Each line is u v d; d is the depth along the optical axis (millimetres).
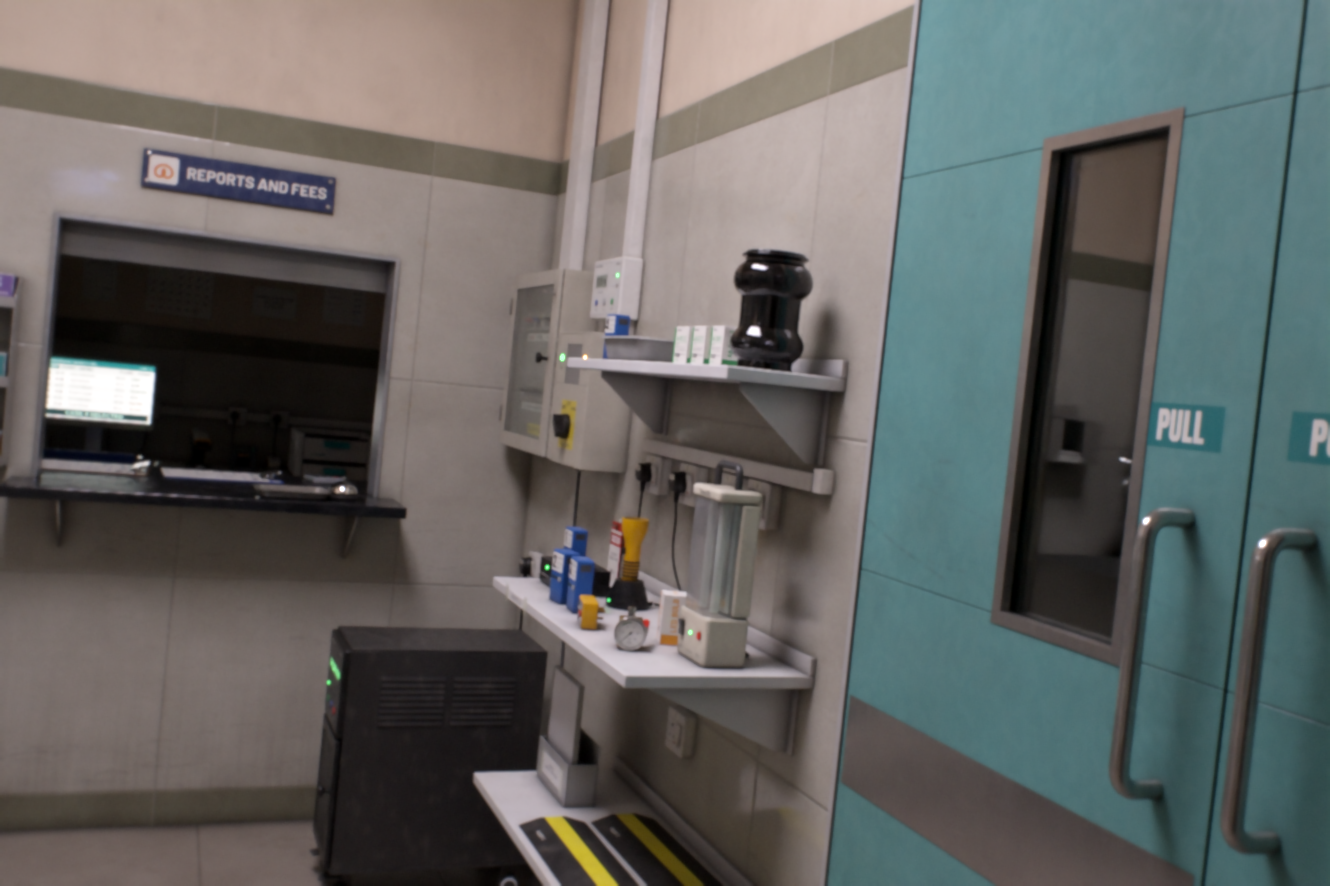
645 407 2757
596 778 2594
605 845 2382
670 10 2979
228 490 3392
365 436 6022
